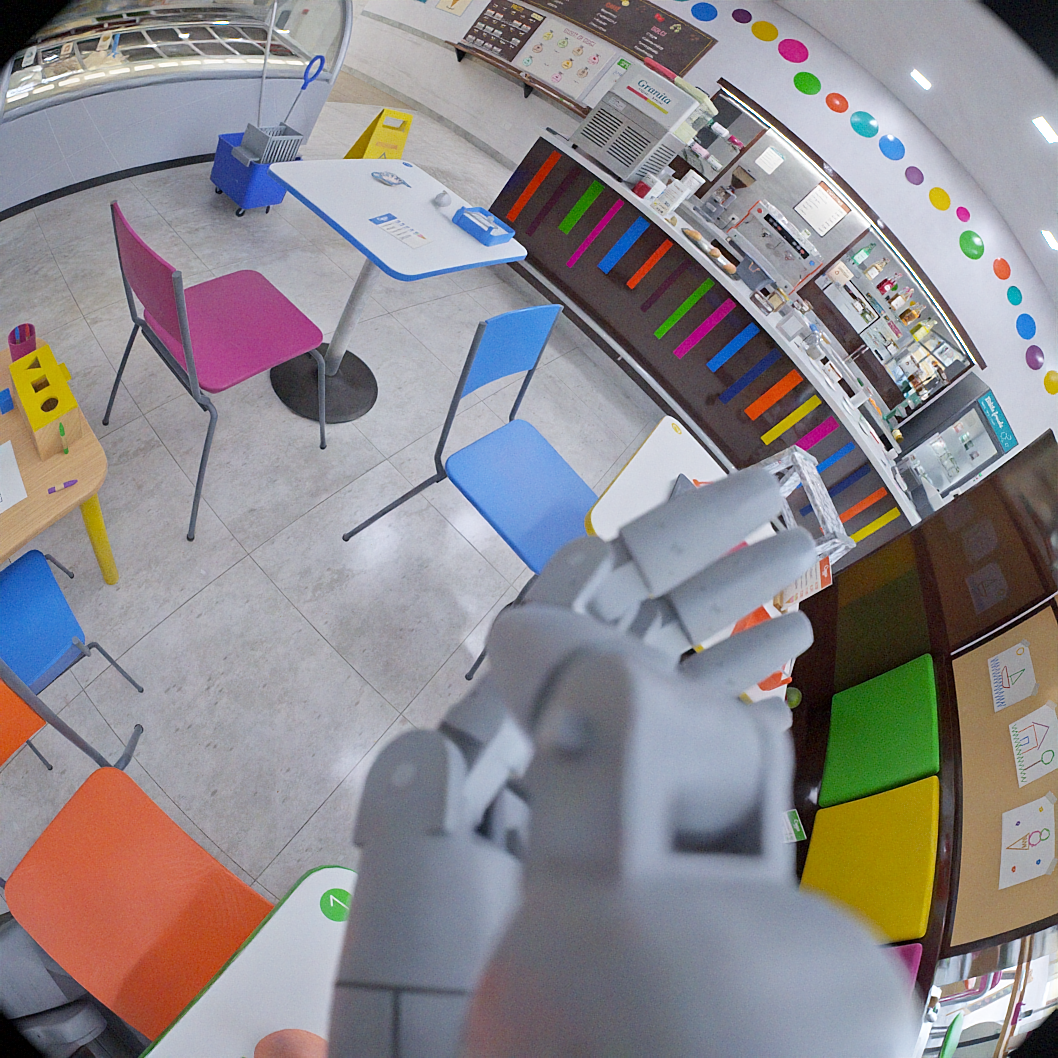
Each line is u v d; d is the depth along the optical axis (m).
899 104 2.183
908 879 0.738
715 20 2.484
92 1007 0.286
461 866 0.051
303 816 1.012
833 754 1.300
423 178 1.329
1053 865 0.429
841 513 2.555
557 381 2.514
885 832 0.911
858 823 1.011
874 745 1.179
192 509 1.108
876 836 0.925
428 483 1.215
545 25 3.113
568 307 2.732
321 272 1.976
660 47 2.882
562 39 3.163
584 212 2.362
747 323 2.300
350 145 2.876
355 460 1.609
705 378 2.579
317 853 0.981
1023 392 2.910
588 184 2.256
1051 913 0.343
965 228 2.523
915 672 1.235
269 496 1.373
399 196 1.177
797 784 1.366
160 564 1.094
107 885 0.419
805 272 3.384
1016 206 1.818
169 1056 0.189
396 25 3.553
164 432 1.251
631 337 2.658
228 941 0.483
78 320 1.179
